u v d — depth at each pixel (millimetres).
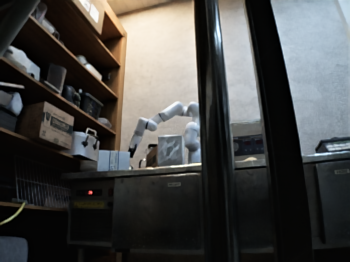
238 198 1239
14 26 170
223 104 302
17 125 1547
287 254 175
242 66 2536
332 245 1119
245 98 2427
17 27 173
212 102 301
